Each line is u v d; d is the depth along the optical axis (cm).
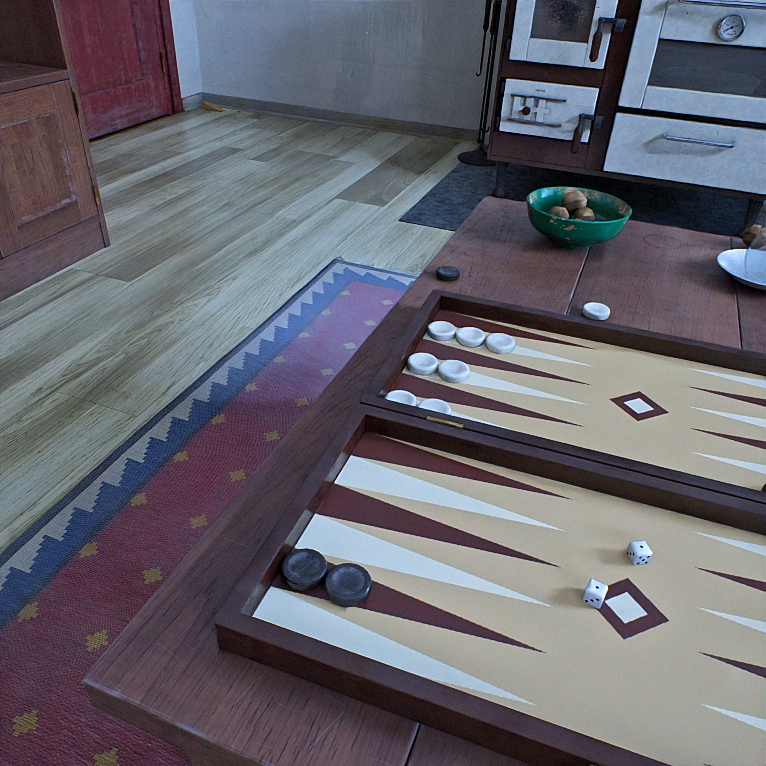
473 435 51.4
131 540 100.9
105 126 280.7
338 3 286.6
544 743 32.2
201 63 325.9
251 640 36.6
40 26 158.3
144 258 184.4
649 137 202.9
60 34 157.5
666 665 37.8
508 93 211.4
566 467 49.2
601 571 43.2
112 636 87.3
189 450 118.5
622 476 48.2
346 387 60.6
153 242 193.6
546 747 32.3
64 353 143.5
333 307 164.3
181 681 36.8
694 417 57.4
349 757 33.8
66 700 80.2
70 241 176.8
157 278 174.7
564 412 57.3
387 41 287.3
